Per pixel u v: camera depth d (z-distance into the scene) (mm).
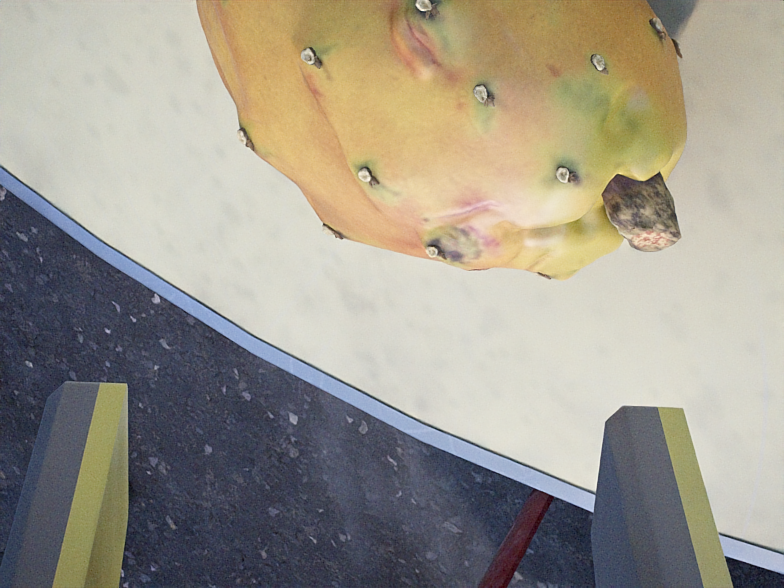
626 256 416
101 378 1813
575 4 350
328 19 352
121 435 255
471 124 347
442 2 345
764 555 433
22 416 1906
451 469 1622
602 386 436
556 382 443
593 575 1591
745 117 384
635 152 354
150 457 1829
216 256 484
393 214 361
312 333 478
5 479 1970
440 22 345
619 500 246
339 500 1715
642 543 235
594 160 350
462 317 449
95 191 496
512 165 350
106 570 244
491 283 439
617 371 432
